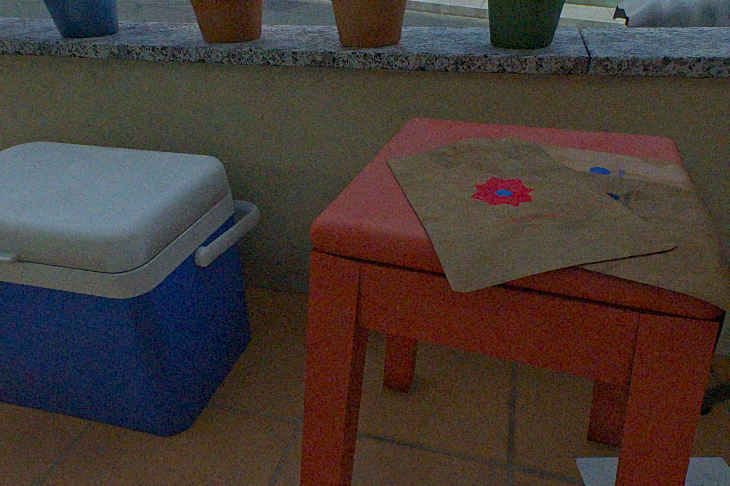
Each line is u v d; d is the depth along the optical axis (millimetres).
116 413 754
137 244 601
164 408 724
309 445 482
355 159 864
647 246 327
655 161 447
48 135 1012
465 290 314
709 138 710
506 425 755
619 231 345
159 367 686
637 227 347
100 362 698
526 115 756
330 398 447
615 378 351
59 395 768
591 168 441
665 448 354
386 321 398
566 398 795
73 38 872
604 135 512
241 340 886
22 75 957
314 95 827
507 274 317
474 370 850
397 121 812
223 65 842
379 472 695
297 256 1001
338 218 380
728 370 838
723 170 726
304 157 888
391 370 793
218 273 781
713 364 850
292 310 998
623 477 375
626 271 309
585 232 346
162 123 930
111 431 767
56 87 951
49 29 959
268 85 839
